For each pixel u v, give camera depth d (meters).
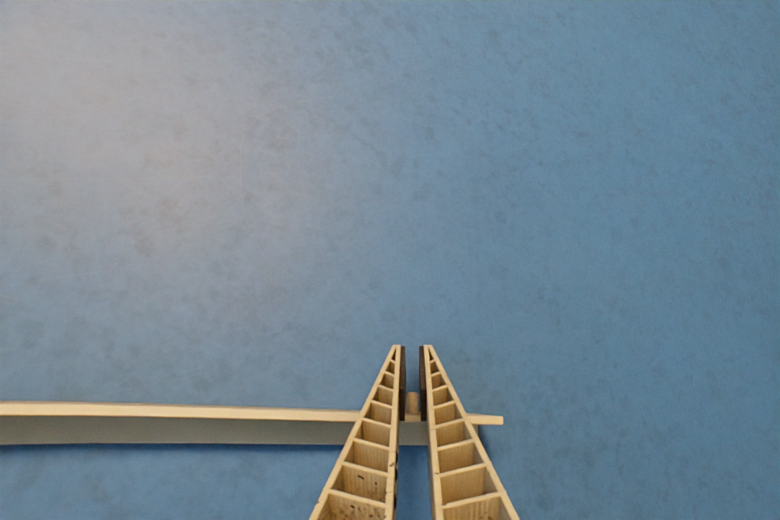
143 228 0.174
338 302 0.192
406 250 0.208
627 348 0.235
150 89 0.188
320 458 0.175
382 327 0.195
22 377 0.152
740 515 0.232
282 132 0.202
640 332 0.240
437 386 0.160
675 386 0.239
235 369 0.173
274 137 0.200
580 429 0.215
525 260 0.227
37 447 0.149
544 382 0.214
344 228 0.201
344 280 0.195
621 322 0.238
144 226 0.174
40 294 0.159
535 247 0.231
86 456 0.152
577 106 0.265
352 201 0.205
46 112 0.173
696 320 0.255
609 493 0.212
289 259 0.189
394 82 0.227
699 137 0.293
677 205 0.272
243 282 0.181
